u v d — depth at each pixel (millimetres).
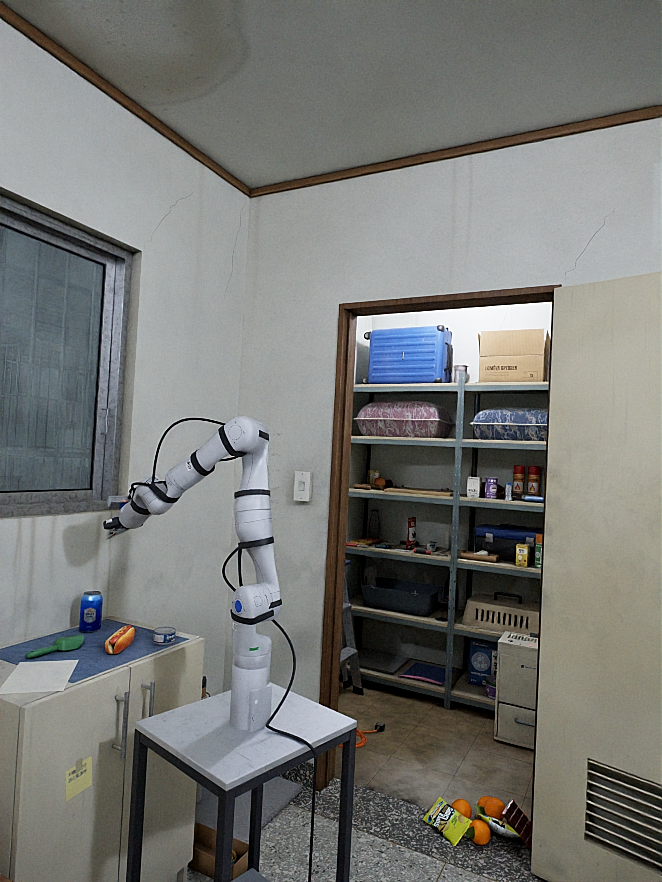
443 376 3468
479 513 3587
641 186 1935
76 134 1850
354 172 2411
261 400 2600
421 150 2259
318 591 2422
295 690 2451
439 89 1884
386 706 3225
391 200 2352
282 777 2458
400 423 3466
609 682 1807
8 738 1315
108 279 2096
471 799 2370
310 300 2506
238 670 1366
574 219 2027
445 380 3508
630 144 1957
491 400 3585
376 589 3503
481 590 3560
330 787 2405
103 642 1749
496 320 3594
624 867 1753
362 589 3557
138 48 1762
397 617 3382
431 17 1582
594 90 1851
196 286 2378
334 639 2419
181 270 2297
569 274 2026
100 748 1487
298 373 2517
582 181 2021
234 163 2433
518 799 2386
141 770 1357
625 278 1839
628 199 1952
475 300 2198
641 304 1804
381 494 3463
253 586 1393
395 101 1959
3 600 1683
